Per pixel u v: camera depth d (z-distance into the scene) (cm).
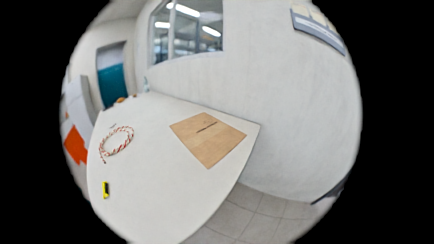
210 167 23.7
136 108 59.2
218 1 134.6
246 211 48.2
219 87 52.6
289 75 28.1
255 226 31.3
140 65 125.5
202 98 64.0
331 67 10.4
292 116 33.3
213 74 51.4
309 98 24.9
